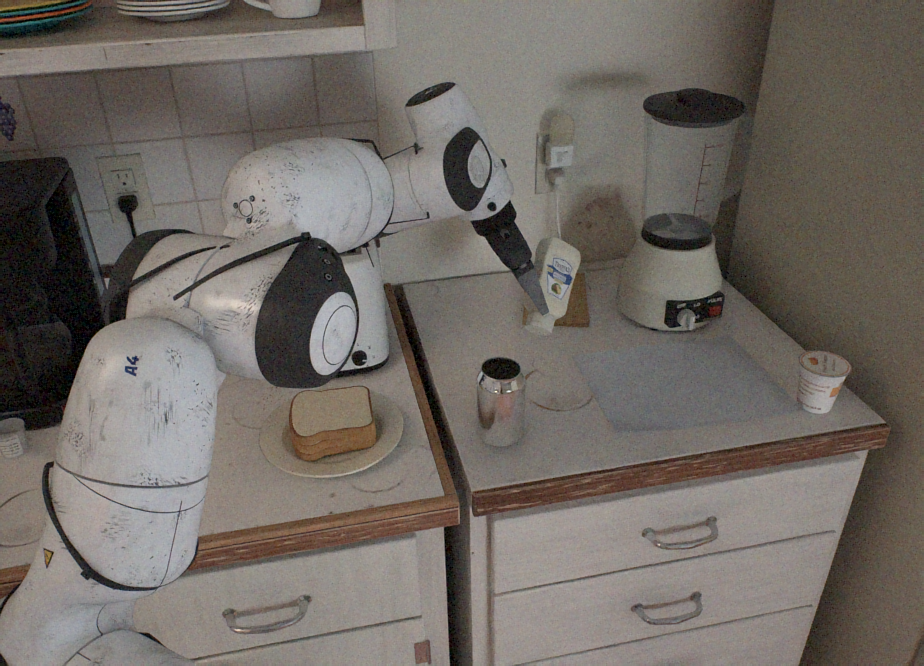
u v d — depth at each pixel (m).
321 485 1.004
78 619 0.584
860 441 1.082
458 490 1.105
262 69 1.245
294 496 0.988
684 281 1.258
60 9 1.010
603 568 1.114
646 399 1.149
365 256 1.147
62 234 1.168
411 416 1.124
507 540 1.044
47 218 1.070
